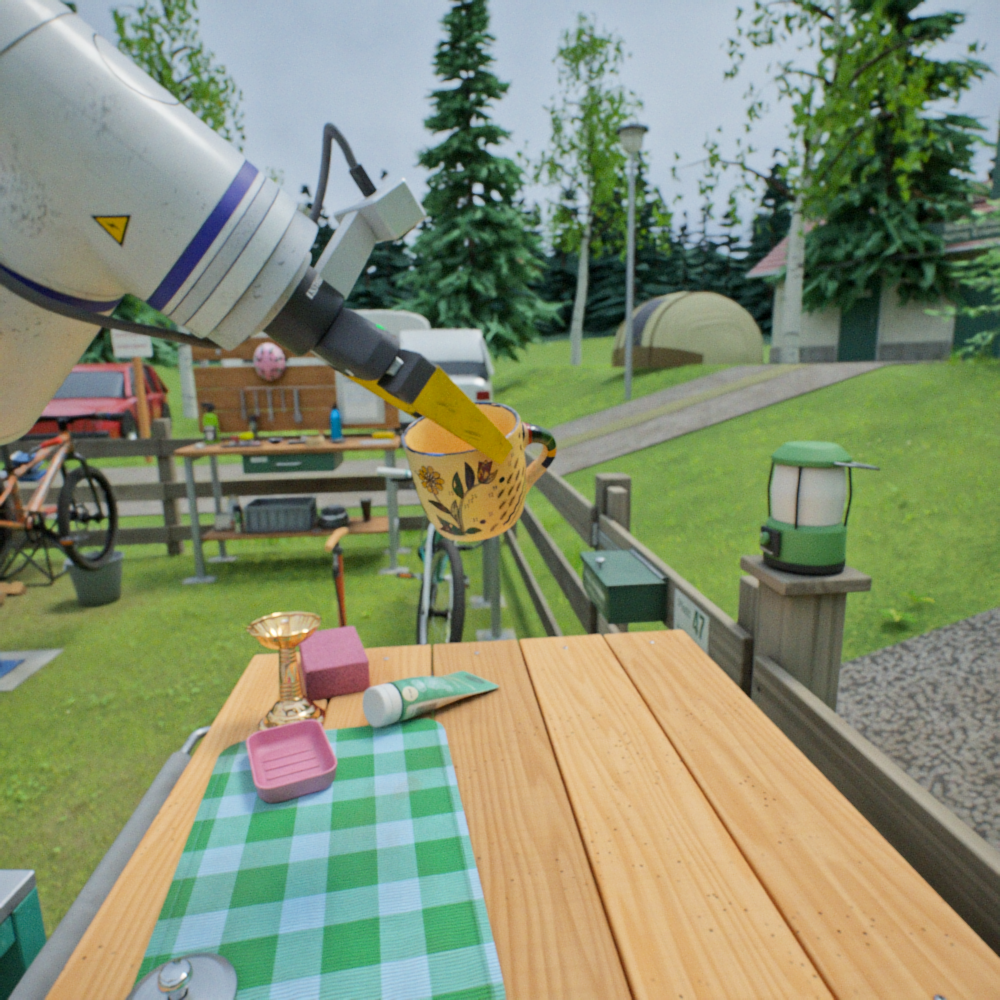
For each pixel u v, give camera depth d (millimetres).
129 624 3318
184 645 3050
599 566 1459
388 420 4372
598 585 1433
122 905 482
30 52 285
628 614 1363
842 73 10648
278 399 4273
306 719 713
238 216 341
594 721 722
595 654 890
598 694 782
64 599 3707
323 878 501
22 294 324
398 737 692
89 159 304
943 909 464
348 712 751
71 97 295
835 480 883
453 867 510
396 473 2600
